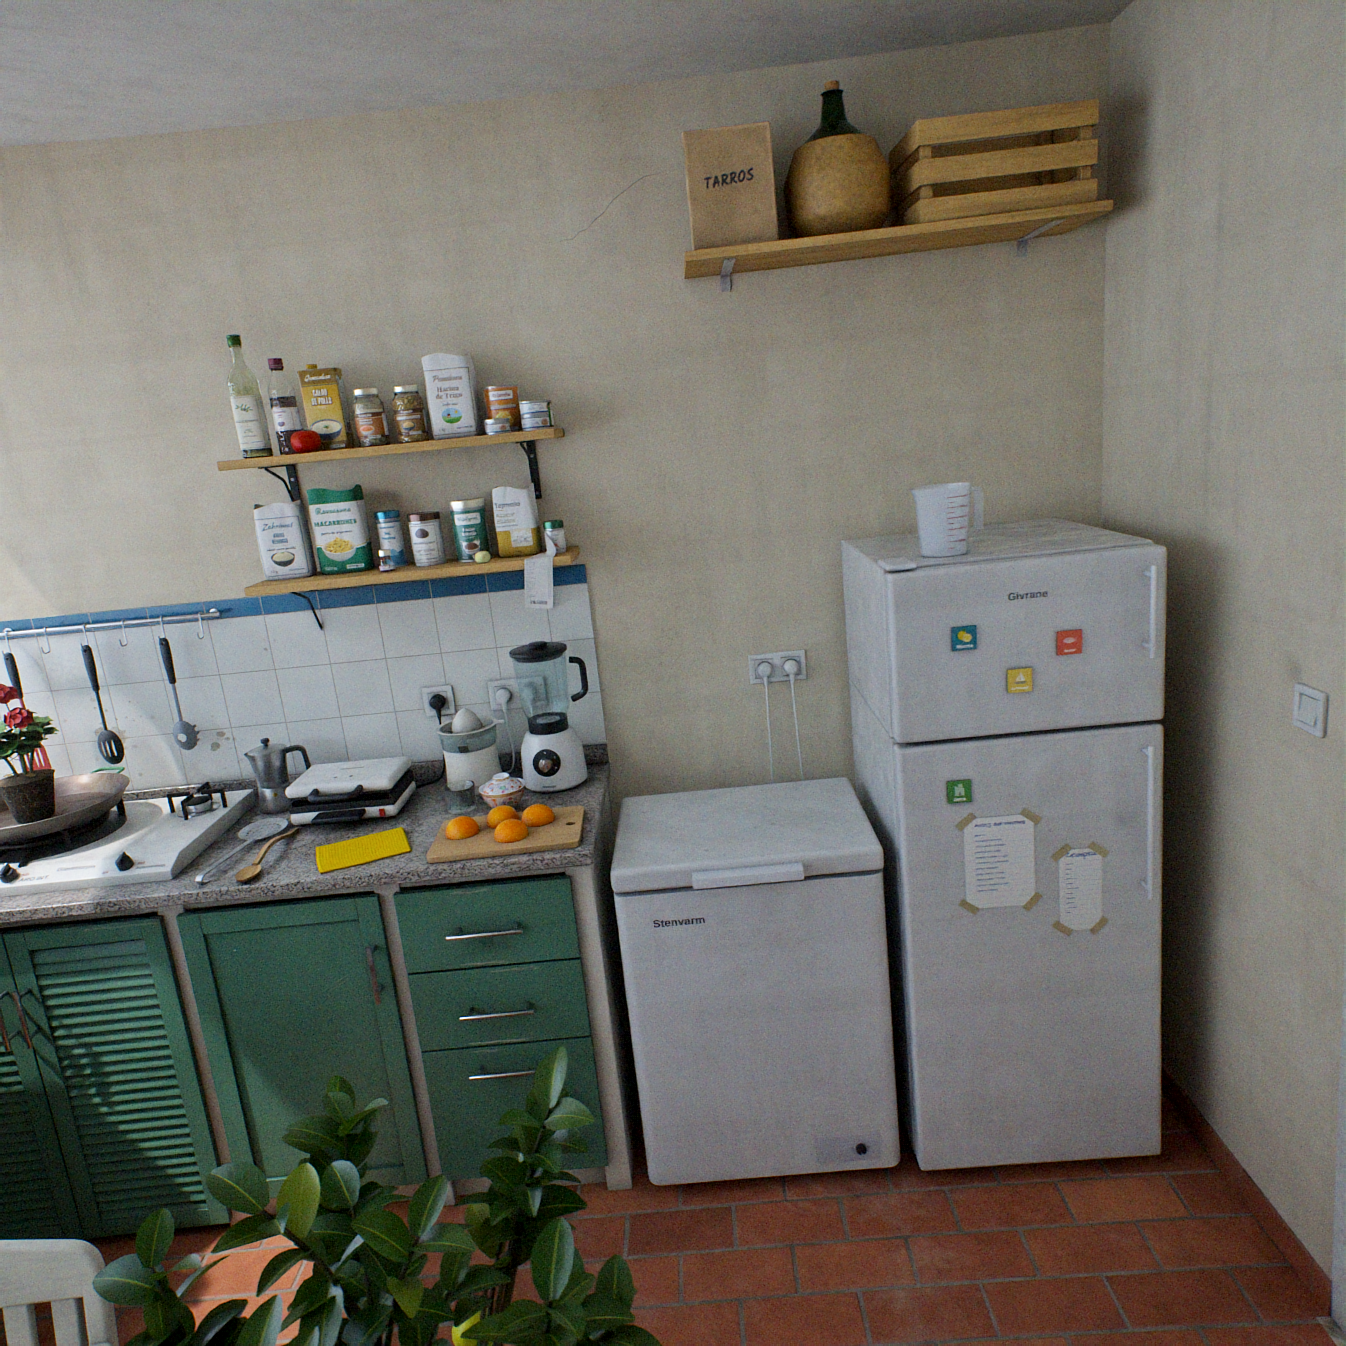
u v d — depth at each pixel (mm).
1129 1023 2258
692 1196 2410
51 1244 1394
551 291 2490
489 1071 2353
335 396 2448
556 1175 1183
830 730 2764
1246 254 1887
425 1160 2421
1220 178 1953
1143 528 2393
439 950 2278
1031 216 2187
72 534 2642
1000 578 2016
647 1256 2257
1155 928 2202
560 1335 947
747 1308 2101
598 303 2496
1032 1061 2283
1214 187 1975
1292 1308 1998
